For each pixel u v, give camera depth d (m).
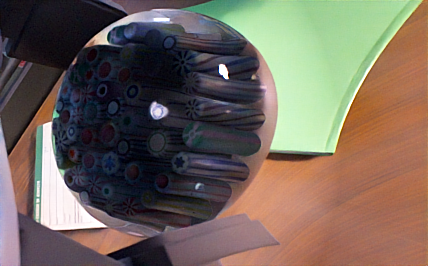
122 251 0.050
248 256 0.268
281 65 0.300
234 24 0.345
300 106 0.278
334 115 0.267
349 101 0.268
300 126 0.273
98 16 0.094
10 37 0.095
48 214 0.433
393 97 0.269
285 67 0.297
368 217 0.249
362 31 0.285
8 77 0.570
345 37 0.288
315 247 0.252
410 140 0.257
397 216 0.246
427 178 0.249
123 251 0.050
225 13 0.357
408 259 0.241
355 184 0.256
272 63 0.305
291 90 0.287
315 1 0.311
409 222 0.244
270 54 0.309
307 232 0.256
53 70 0.599
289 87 0.288
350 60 0.279
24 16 0.089
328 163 0.264
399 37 0.284
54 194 0.439
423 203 0.246
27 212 0.480
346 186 0.257
